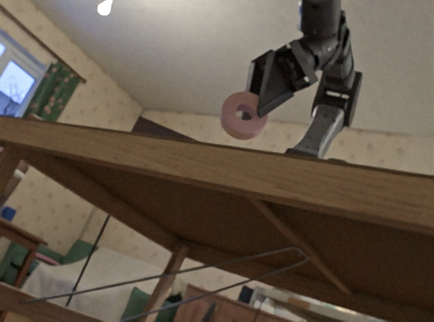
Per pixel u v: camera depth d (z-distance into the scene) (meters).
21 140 0.638
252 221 0.667
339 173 0.371
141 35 4.069
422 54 2.833
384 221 0.341
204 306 3.456
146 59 4.457
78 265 4.242
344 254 0.634
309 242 0.649
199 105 4.951
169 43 4.012
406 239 0.475
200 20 3.513
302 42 0.716
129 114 5.456
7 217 2.727
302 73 0.677
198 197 0.664
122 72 4.947
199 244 1.073
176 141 0.481
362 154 3.908
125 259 4.255
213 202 0.656
